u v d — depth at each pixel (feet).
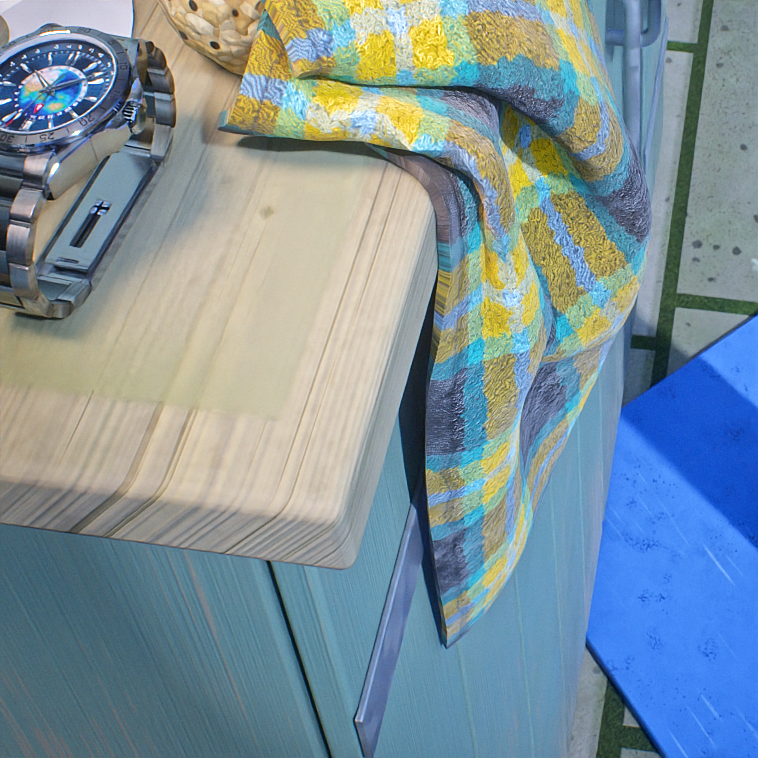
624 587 4.005
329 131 1.197
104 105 1.077
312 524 1.029
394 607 1.483
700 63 5.607
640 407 4.426
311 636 1.290
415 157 1.236
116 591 1.276
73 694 1.436
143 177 1.226
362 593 1.381
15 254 1.043
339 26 1.175
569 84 1.361
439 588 1.631
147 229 1.204
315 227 1.206
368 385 1.098
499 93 1.305
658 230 4.993
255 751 1.468
